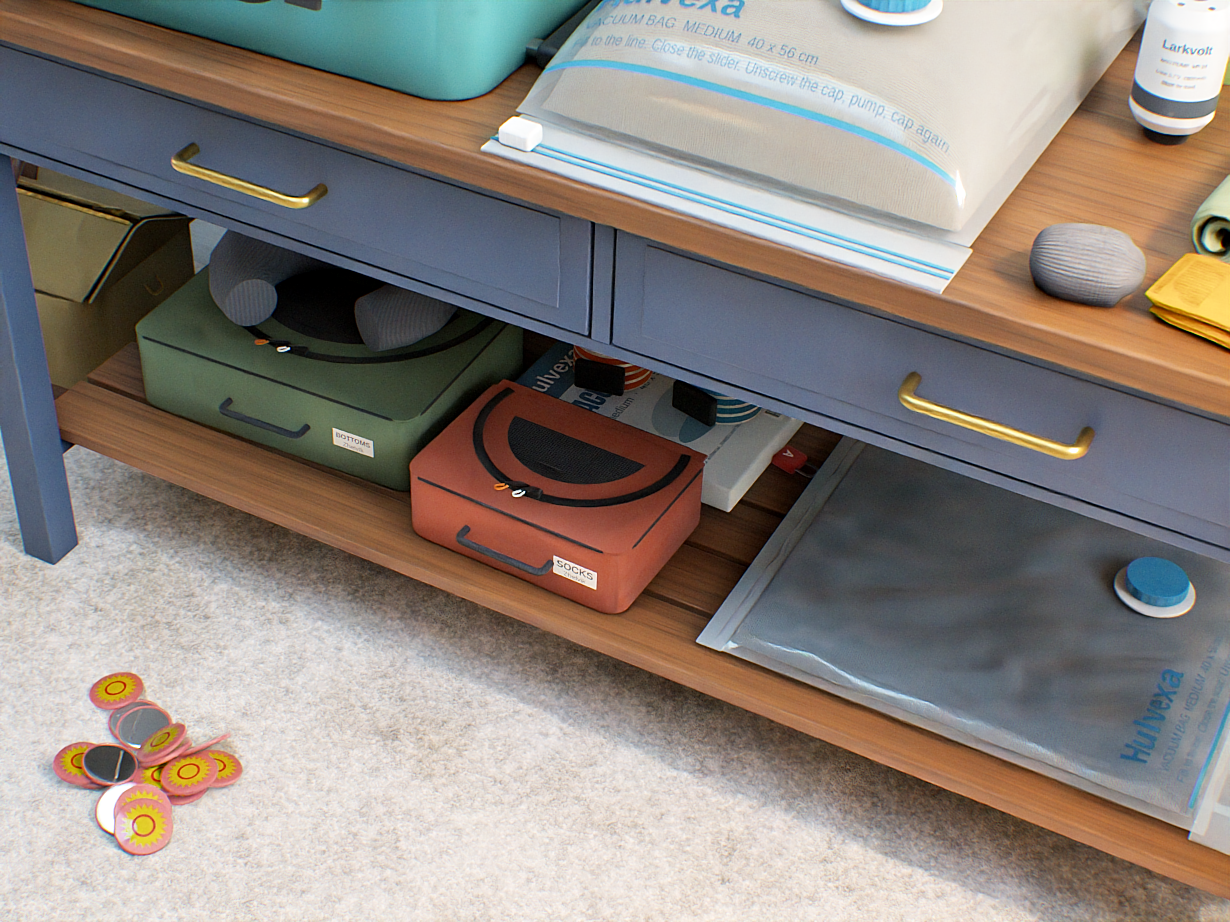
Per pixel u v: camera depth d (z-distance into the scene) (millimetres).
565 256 1635
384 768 2023
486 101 1658
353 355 2133
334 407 2077
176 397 2184
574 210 1567
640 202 1536
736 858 1943
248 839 1943
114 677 2105
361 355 2134
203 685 2109
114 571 2248
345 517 2074
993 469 1542
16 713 2068
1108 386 1450
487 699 2106
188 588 2229
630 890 1908
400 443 2065
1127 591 1957
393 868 1920
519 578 2006
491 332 2177
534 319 1695
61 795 1981
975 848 1963
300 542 2298
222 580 2242
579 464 2019
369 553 2040
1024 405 1494
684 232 1526
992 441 1526
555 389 2211
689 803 1998
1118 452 1476
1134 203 1558
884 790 2020
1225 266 1446
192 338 2150
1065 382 1465
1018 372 1480
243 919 1866
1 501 2340
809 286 1497
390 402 2069
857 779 2031
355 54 1660
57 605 2200
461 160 1595
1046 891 1923
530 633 2188
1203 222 1459
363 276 2257
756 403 1625
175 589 2227
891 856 1952
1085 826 1767
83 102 1813
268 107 1667
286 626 2185
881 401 1557
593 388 2194
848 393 1569
